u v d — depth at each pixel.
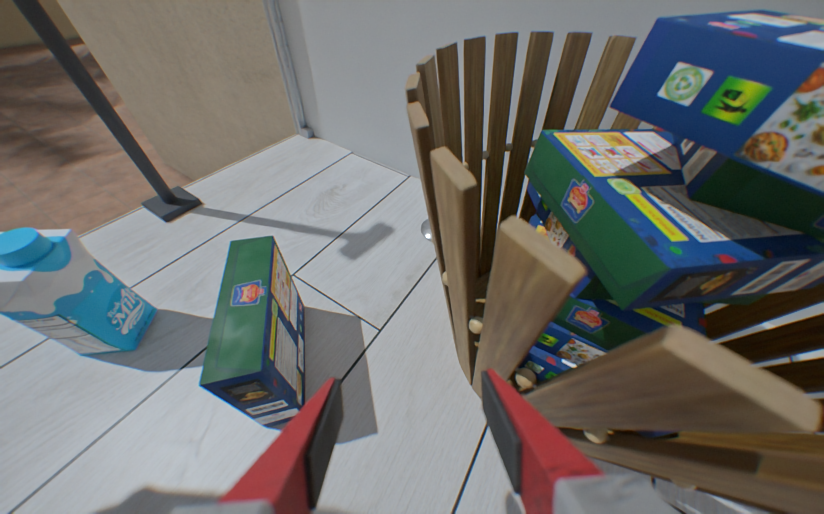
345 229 0.463
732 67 0.108
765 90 0.104
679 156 0.190
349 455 0.264
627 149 0.195
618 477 0.053
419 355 0.332
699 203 0.157
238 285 0.230
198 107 1.239
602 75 0.279
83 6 1.242
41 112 2.332
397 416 0.288
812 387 0.191
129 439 0.262
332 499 0.243
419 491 0.251
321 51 0.511
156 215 0.448
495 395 0.089
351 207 0.501
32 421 0.266
